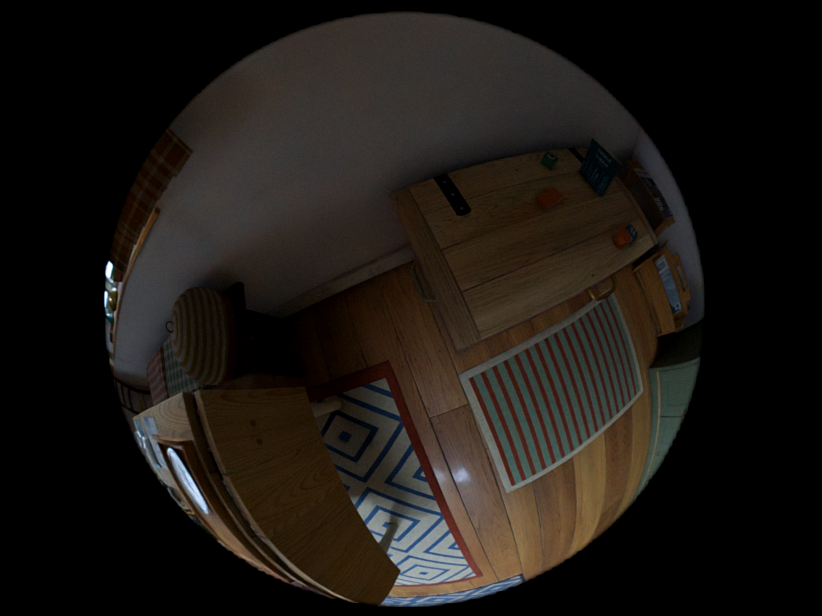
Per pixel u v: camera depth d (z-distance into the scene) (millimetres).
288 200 528
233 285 694
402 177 605
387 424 931
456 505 790
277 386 1066
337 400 969
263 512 276
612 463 645
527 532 654
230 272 664
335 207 626
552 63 198
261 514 266
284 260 750
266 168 406
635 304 809
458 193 571
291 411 571
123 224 121
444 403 916
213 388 630
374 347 1019
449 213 563
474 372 917
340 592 165
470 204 559
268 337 899
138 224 189
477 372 914
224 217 462
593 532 431
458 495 804
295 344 1093
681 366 391
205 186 344
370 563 395
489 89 354
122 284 291
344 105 338
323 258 837
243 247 598
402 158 537
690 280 430
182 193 309
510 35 127
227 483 260
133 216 149
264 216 537
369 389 978
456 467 841
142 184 120
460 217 555
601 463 671
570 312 893
